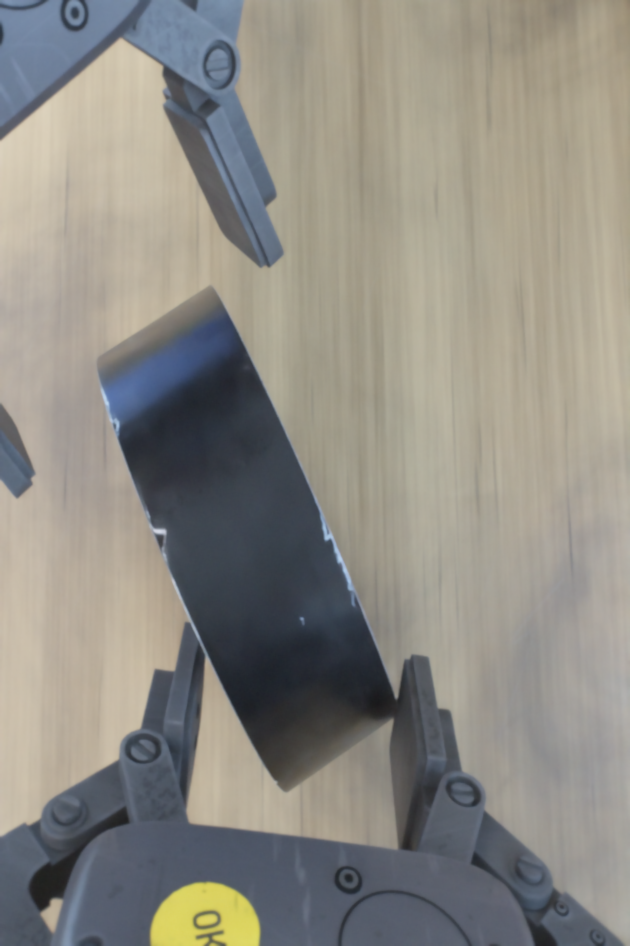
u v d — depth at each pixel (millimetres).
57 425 352
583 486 352
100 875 170
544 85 372
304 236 363
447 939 168
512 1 376
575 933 194
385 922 168
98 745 338
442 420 354
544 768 339
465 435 354
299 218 364
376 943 164
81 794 202
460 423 354
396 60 372
